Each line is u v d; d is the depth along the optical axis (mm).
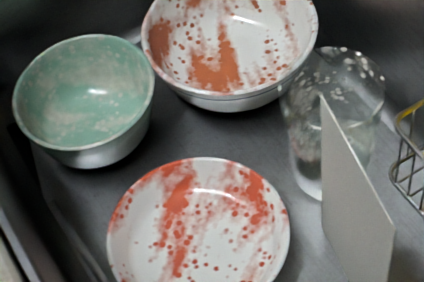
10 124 645
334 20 663
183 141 633
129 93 641
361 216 460
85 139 621
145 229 578
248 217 584
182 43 670
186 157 625
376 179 612
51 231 583
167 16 655
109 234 551
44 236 571
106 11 667
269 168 618
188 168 590
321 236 584
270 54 669
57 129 625
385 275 454
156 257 566
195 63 664
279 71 657
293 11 662
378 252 451
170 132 638
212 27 684
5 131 639
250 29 684
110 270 568
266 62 665
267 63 664
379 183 610
